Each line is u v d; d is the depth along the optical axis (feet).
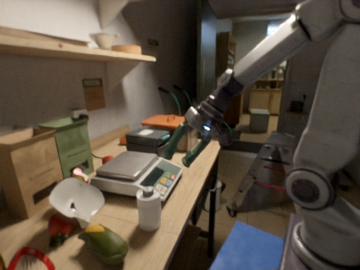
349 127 1.002
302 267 1.191
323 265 1.119
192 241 4.490
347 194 7.406
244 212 6.484
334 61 0.986
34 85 2.654
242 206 6.774
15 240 1.716
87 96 3.514
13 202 1.953
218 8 9.104
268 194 7.431
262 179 8.470
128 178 2.208
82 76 3.378
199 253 5.025
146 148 3.066
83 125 2.629
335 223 1.115
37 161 2.005
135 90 4.933
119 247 1.437
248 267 1.956
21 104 2.526
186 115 1.550
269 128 16.115
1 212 2.063
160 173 2.481
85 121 2.621
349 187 7.853
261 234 2.353
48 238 1.735
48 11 2.736
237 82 1.415
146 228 1.794
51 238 1.646
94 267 1.474
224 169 9.359
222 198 7.209
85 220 1.812
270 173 8.968
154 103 5.955
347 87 0.973
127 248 1.496
